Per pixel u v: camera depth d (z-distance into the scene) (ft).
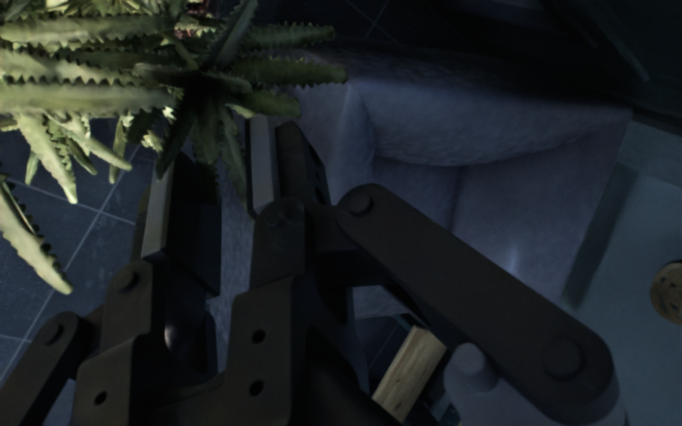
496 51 5.744
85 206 4.877
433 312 0.315
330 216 0.403
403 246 0.338
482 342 0.282
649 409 6.108
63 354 0.406
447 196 4.611
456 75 3.395
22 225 0.367
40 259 0.377
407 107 3.058
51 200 4.724
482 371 0.278
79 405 0.345
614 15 3.577
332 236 0.391
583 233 4.284
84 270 5.103
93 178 4.808
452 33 5.933
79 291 5.163
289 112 0.360
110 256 5.163
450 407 7.209
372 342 7.333
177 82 0.422
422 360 6.687
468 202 4.530
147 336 0.377
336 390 0.307
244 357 0.316
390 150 3.487
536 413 0.277
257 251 0.388
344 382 0.315
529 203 4.204
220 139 0.374
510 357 0.272
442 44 5.930
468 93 3.216
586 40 4.029
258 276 0.373
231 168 0.466
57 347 0.412
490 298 0.295
